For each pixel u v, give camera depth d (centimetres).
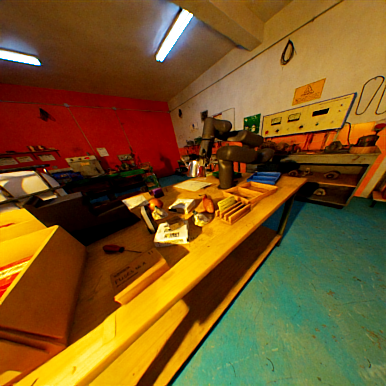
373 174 162.3
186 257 33.0
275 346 60.9
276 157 179.3
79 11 132.6
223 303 66.8
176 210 56.2
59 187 103.7
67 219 36.9
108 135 344.2
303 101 179.5
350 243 110.0
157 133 424.5
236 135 72.7
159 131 426.5
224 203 48.3
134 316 22.3
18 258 30.1
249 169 227.2
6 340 14.4
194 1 120.3
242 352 60.4
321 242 114.6
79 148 316.3
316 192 180.0
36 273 20.5
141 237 43.2
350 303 72.5
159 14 145.3
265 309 74.5
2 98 230.6
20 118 249.2
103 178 191.3
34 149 262.3
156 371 48.7
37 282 19.9
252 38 172.8
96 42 170.2
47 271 22.4
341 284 81.9
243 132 69.2
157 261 28.9
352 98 138.1
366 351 56.5
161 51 192.4
